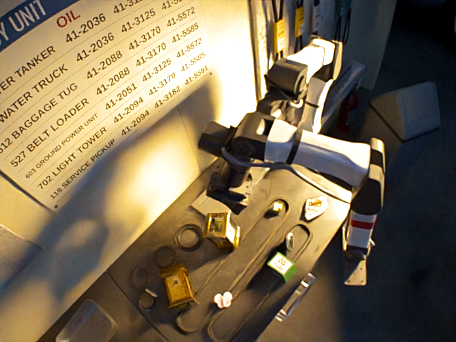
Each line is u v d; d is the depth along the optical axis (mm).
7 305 570
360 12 1527
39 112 446
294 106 544
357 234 592
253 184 933
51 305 715
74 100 494
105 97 549
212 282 779
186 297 691
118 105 587
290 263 710
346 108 1982
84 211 666
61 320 755
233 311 719
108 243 804
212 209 915
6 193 465
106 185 687
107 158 639
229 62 819
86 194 646
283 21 817
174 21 576
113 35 484
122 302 775
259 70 939
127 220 825
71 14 396
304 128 851
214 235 735
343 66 1491
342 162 416
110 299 785
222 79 837
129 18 489
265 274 768
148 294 764
